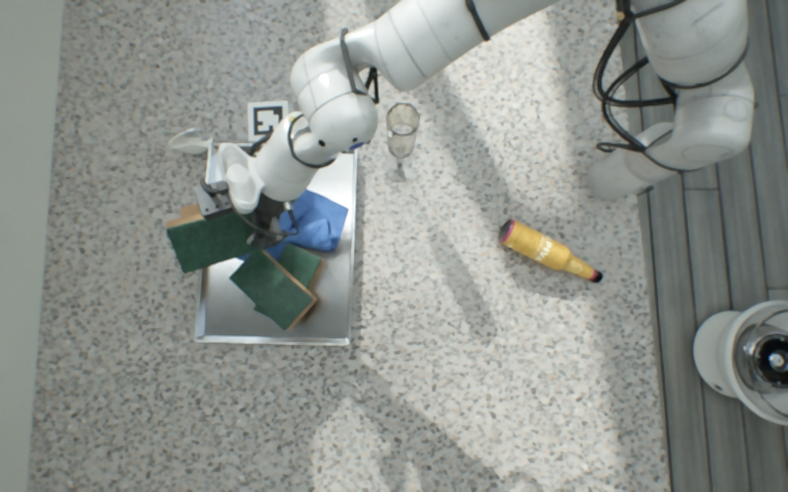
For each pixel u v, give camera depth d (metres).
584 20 0.930
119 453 0.815
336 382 0.830
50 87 0.894
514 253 0.863
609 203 0.876
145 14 0.936
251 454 0.813
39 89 0.865
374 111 0.402
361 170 0.887
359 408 0.824
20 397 0.798
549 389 0.827
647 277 1.614
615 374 0.830
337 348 0.839
